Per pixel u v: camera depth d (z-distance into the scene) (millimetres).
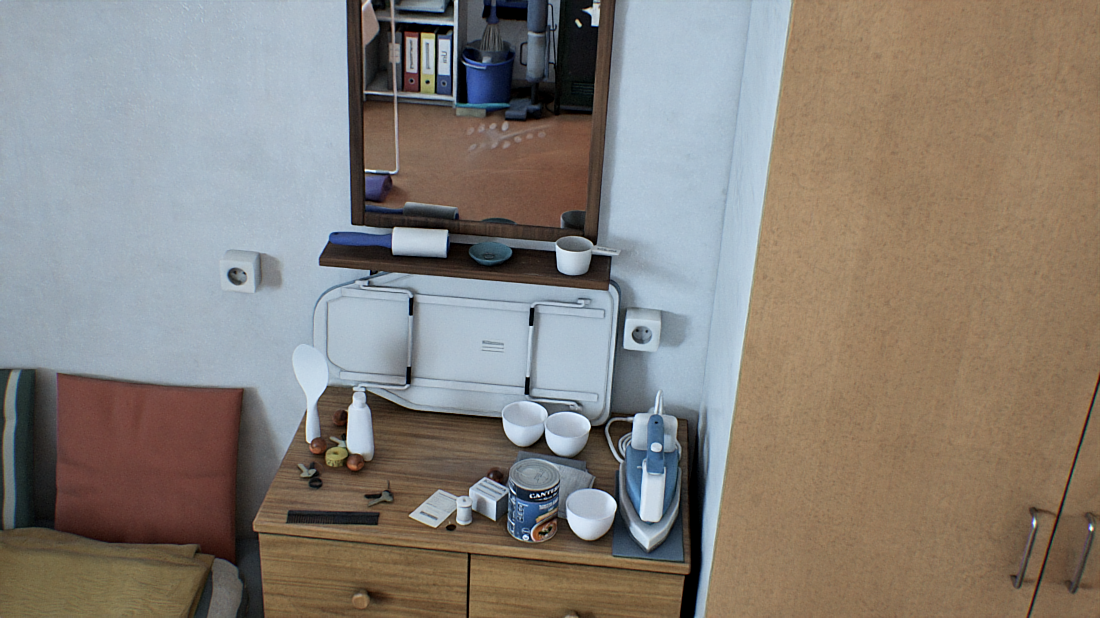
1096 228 1668
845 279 1737
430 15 2208
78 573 2381
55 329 2599
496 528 2204
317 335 2480
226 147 2374
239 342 2572
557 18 2190
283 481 2293
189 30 2274
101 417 2582
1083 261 1692
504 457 2393
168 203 2440
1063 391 1785
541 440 2449
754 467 1893
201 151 2383
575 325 2430
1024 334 1750
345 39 2255
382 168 2351
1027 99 1597
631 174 2323
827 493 1903
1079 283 1707
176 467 2576
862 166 1659
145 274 2518
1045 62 1574
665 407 2548
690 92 2241
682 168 2309
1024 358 1767
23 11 2286
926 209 1678
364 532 2177
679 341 2475
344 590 2246
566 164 2313
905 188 1668
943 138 1631
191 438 2580
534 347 2450
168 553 2440
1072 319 1732
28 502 2654
